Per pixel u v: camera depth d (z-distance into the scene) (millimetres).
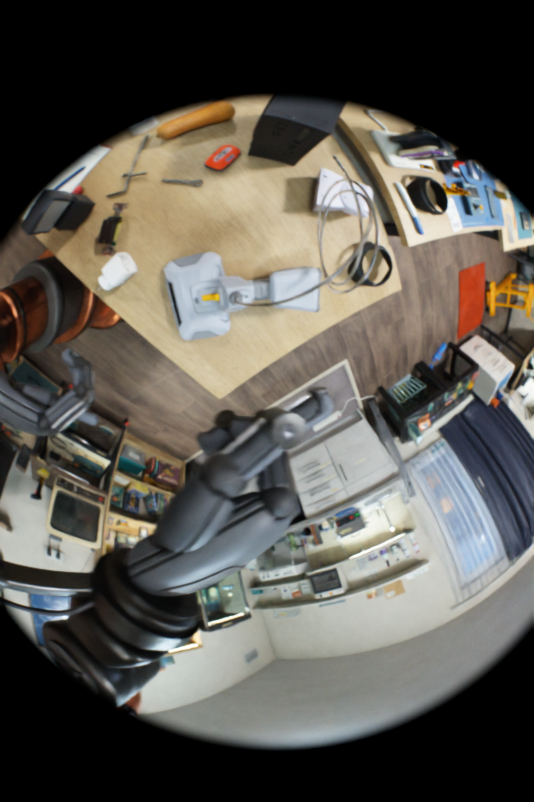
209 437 93
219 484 62
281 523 71
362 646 937
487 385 1208
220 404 1457
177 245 218
